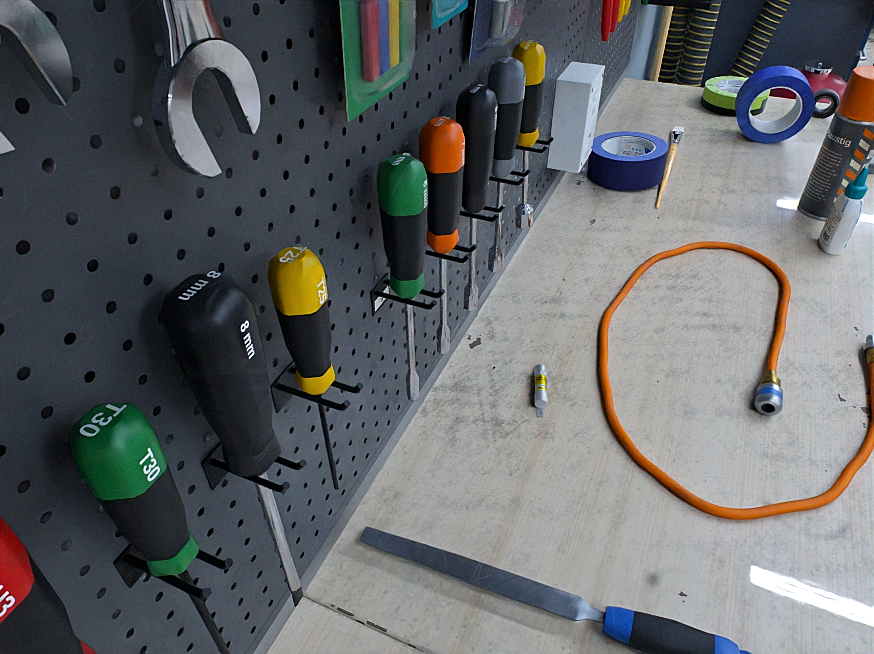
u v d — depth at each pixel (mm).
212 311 250
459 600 498
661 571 514
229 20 299
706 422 633
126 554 291
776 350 695
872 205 950
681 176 1029
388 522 552
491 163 525
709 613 487
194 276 261
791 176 1024
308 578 502
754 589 501
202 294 252
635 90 1321
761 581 506
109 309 278
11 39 173
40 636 206
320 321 330
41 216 212
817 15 1998
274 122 311
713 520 549
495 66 537
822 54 2053
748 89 1076
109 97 224
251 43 282
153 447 236
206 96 266
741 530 541
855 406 646
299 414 411
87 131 219
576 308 774
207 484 338
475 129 494
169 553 269
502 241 770
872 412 633
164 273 270
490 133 499
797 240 881
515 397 662
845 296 784
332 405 362
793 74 1049
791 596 496
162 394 288
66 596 266
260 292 337
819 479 579
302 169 344
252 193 310
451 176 453
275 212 331
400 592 504
